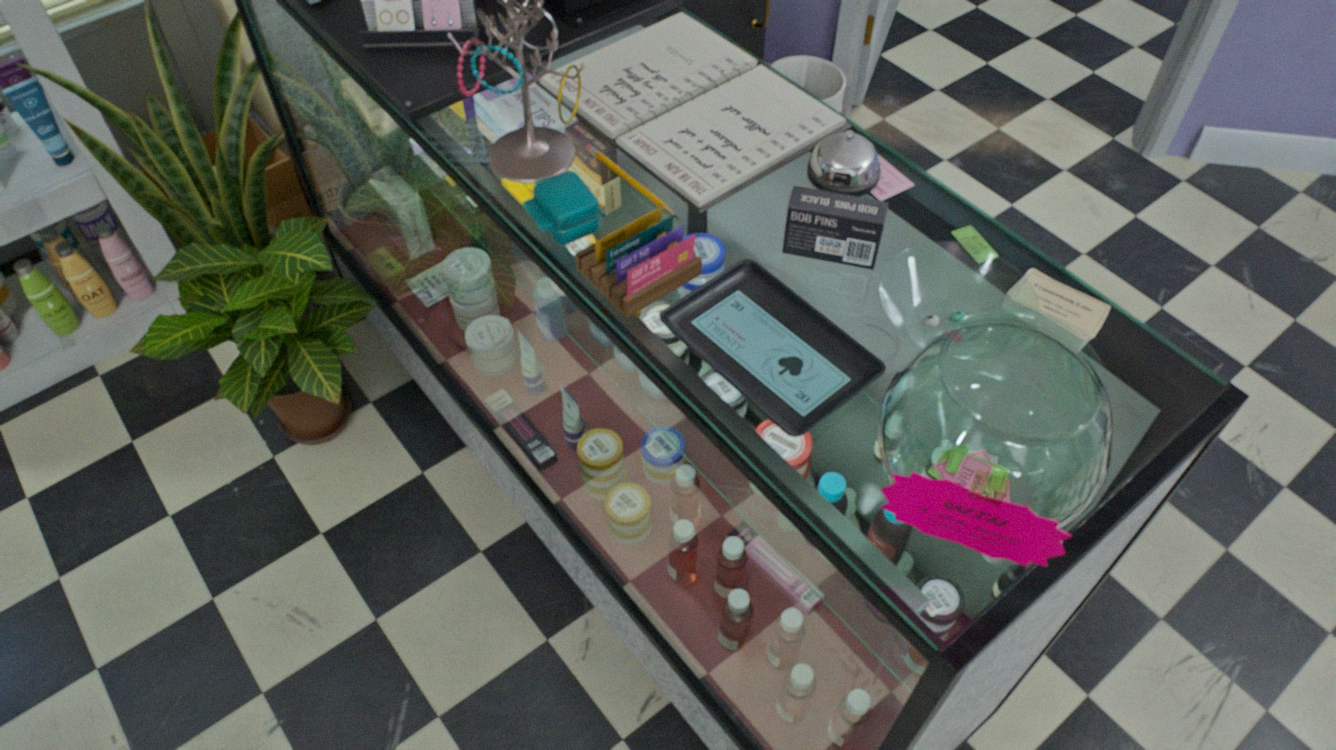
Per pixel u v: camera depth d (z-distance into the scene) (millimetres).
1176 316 2270
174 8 2269
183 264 1758
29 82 1783
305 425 1973
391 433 2056
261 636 1766
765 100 1180
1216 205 2522
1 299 2130
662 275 973
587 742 1648
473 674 1724
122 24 2228
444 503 1948
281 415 1941
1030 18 3090
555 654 1748
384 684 1711
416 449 2030
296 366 1753
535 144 1112
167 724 1660
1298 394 2122
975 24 3063
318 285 1866
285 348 1972
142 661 1732
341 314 1851
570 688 1709
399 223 1922
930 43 2991
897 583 814
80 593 1816
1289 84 2427
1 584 1825
